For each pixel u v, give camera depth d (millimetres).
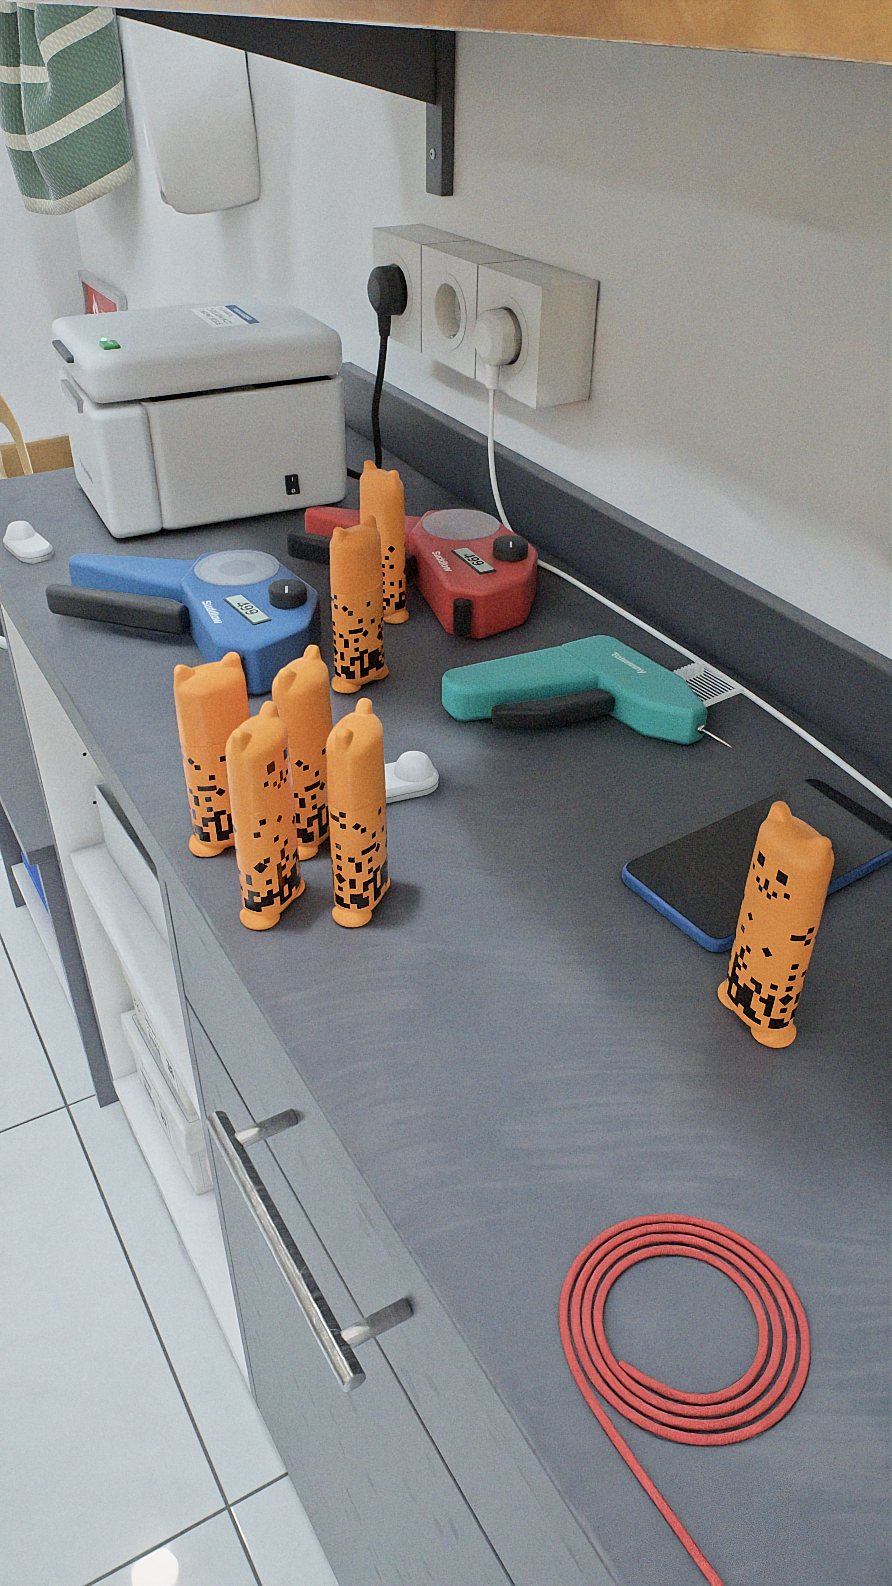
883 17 246
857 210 611
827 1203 444
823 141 617
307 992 532
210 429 920
